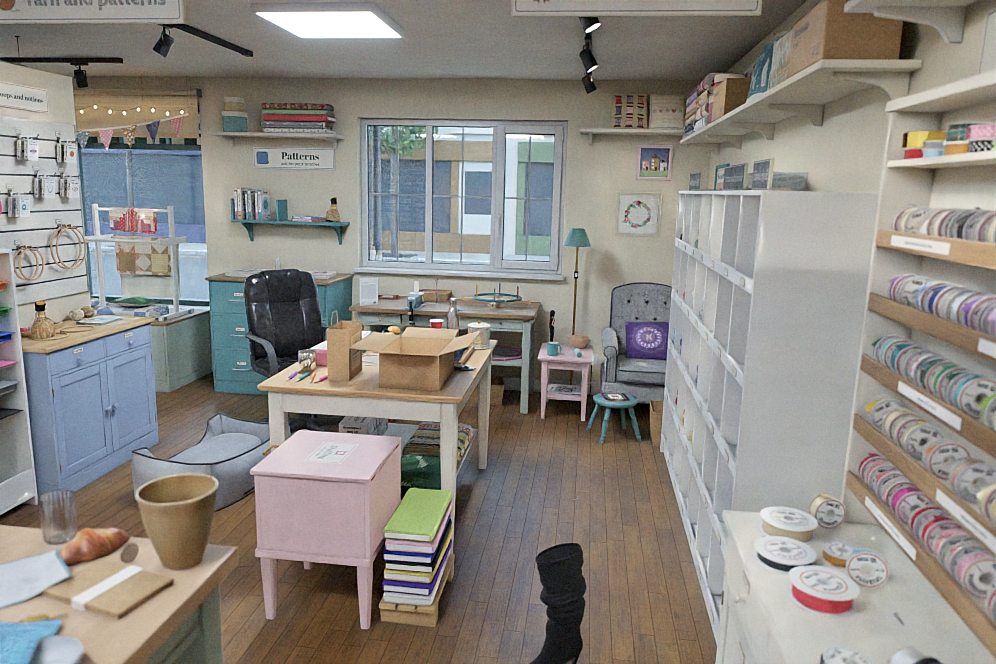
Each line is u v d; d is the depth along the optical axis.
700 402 3.200
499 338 5.994
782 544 1.869
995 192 1.578
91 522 3.530
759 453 2.405
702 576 2.946
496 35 4.010
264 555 2.707
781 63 2.643
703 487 3.038
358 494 2.618
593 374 5.949
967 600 1.388
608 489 4.082
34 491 3.686
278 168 5.950
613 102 5.407
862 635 1.536
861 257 2.247
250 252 6.132
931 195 1.875
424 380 3.152
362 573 2.683
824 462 2.383
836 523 2.021
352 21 3.587
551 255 5.872
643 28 3.746
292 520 2.673
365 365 3.578
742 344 2.653
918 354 1.745
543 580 2.417
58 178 4.189
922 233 1.714
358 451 2.859
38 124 4.017
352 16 3.480
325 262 6.063
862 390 1.993
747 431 2.397
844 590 1.629
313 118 5.597
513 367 6.026
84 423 3.927
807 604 1.630
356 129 5.819
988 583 1.442
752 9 1.993
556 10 2.059
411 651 2.613
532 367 5.912
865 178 2.365
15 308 3.505
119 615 1.261
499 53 4.539
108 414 4.114
